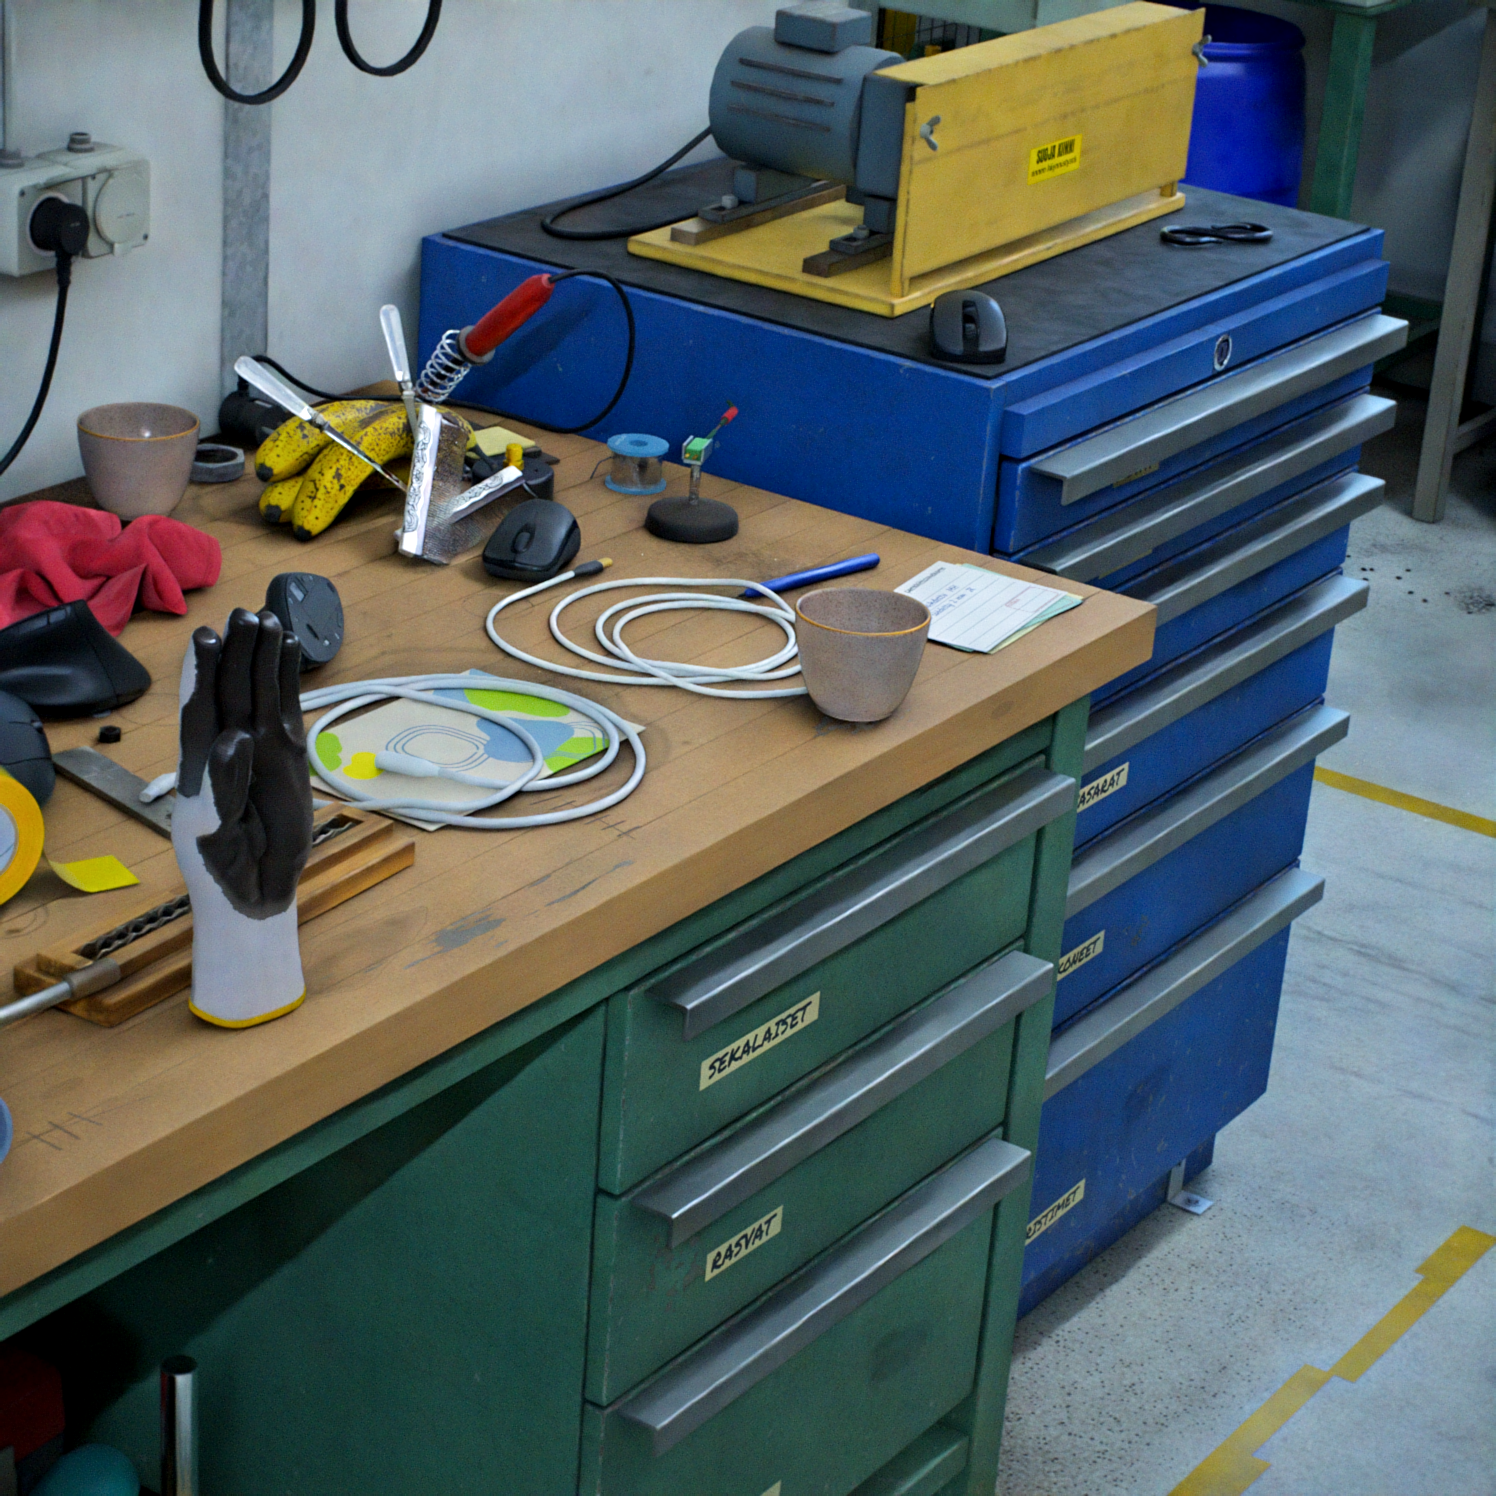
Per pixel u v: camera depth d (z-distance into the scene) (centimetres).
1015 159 285.1
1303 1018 388.4
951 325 266.2
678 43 314.9
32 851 194.7
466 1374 232.1
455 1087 224.6
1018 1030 262.7
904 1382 263.4
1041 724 251.0
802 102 285.4
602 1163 219.3
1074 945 298.4
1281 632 308.9
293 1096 181.8
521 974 196.8
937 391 264.5
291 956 185.4
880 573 256.1
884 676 226.7
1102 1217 320.9
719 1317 235.4
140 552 238.3
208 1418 249.3
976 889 249.6
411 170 288.3
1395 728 469.9
